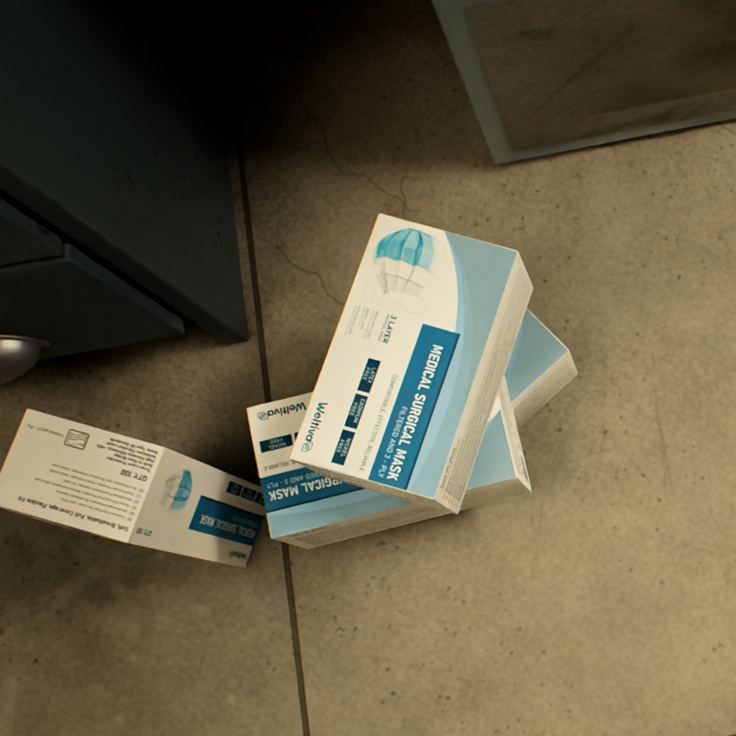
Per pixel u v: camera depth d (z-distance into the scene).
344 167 0.913
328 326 0.887
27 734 0.824
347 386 0.666
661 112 0.874
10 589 0.844
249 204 0.905
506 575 0.853
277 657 0.838
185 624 0.841
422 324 0.674
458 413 0.665
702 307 0.895
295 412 0.733
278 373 0.879
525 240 0.903
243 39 0.933
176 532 0.727
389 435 0.661
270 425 0.731
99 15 0.710
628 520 0.862
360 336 0.672
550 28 0.730
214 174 0.870
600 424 0.876
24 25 0.611
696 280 0.900
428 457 0.659
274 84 0.925
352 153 0.915
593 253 0.902
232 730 0.828
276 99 0.923
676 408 0.879
